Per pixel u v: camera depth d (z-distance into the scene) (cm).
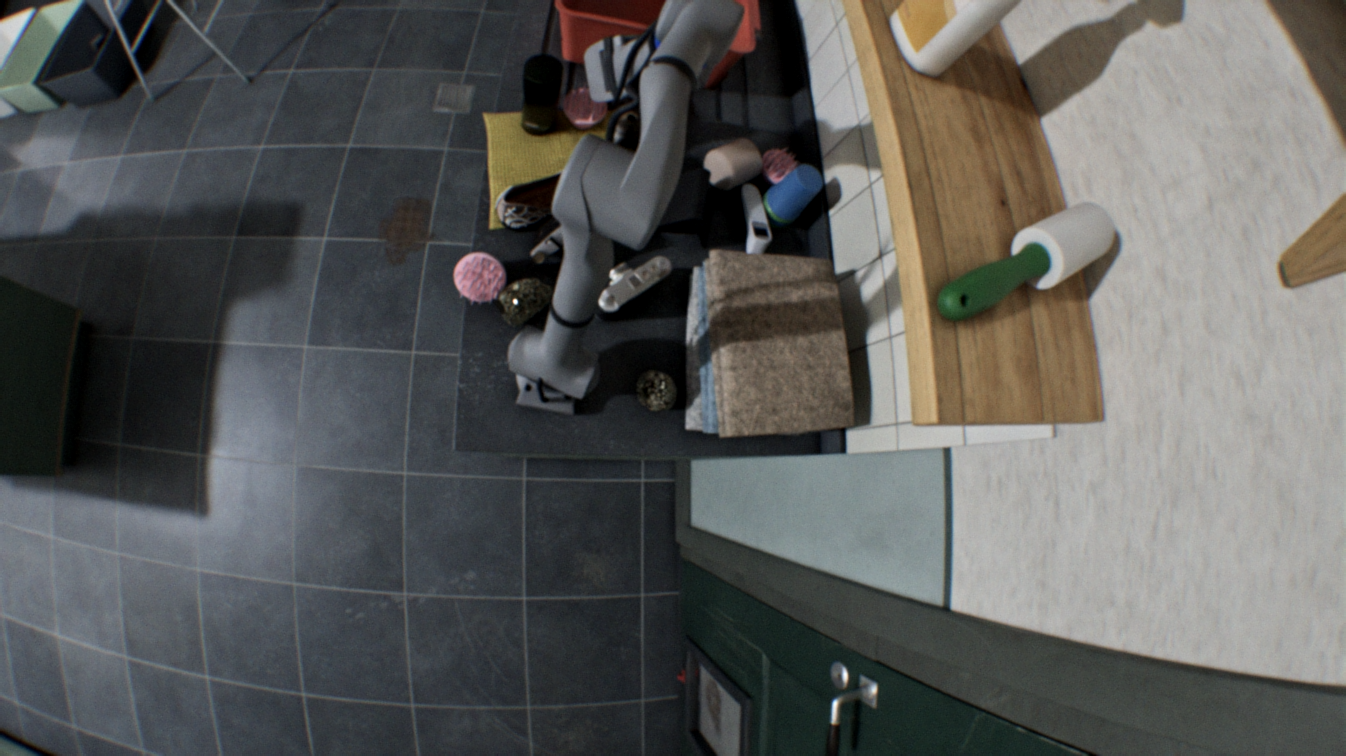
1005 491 49.7
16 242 102.5
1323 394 17.8
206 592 117.8
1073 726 34.3
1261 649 19.2
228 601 120.0
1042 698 37.8
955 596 54.7
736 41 86.3
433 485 149.2
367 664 131.3
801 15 96.8
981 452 53.9
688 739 141.3
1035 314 36.3
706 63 41.5
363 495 141.8
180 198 134.0
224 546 123.3
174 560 115.6
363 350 149.6
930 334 32.0
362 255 154.1
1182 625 26.7
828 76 87.6
